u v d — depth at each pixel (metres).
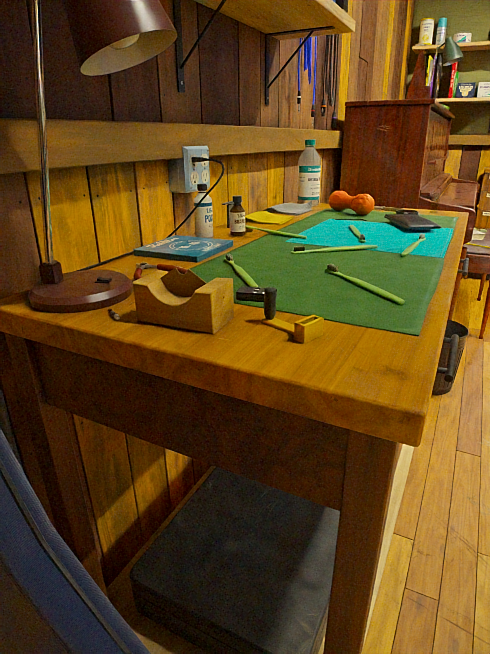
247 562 0.889
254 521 0.987
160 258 0.841
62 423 0.705
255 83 1.299
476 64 3.261
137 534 1.153
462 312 2.826
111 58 0.562
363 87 2.381
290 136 1.486
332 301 0.601
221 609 0.796
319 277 0.706
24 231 0.705
